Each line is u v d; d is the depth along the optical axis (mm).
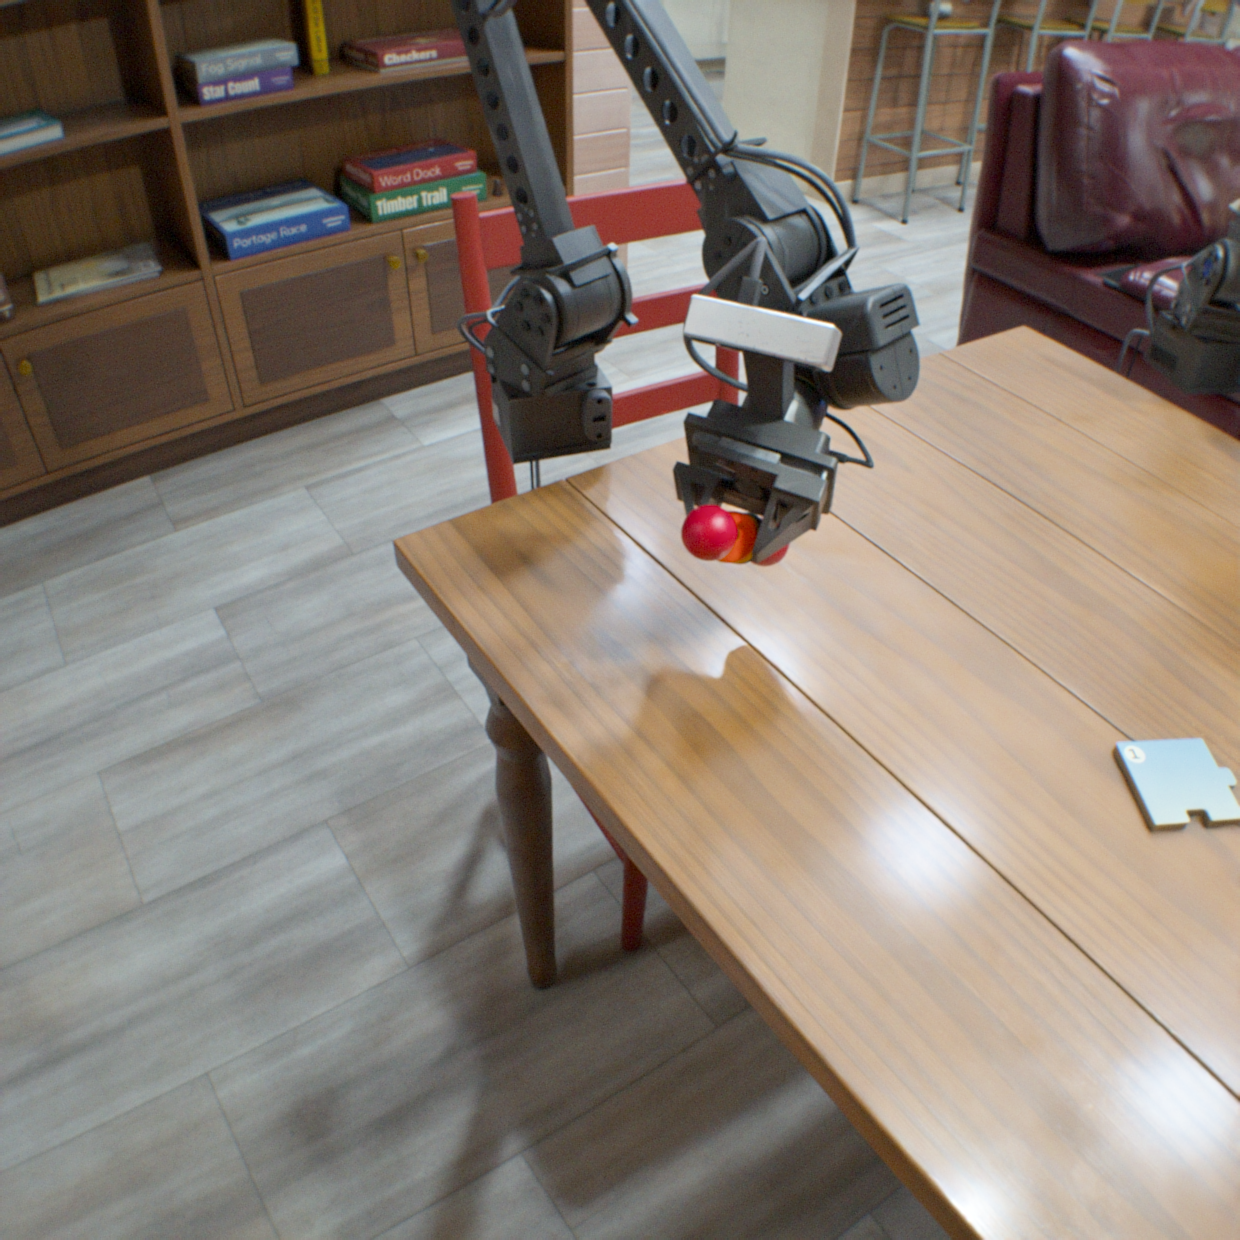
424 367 2461
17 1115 1105
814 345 540
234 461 2227
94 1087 1145
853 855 580
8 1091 1127
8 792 1493
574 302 769
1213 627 742
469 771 1562
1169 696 683
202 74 1735
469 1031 1238
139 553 1966
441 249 2261
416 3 2128
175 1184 1064
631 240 1109
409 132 2332
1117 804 609
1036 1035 493
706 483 643
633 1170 1110
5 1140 1079
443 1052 1215
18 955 1277
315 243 2075
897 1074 478
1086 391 1033
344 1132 1130
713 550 604
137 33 1728
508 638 715
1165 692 686
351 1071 1190
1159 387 1994
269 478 2174
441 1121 1147
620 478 872
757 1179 1102
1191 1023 494
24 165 1849
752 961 527
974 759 637
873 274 3146
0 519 2018
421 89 2277
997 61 3718
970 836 591
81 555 1960
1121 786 620
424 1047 1219
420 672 1725
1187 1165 435
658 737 647
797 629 728
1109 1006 504
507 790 966
